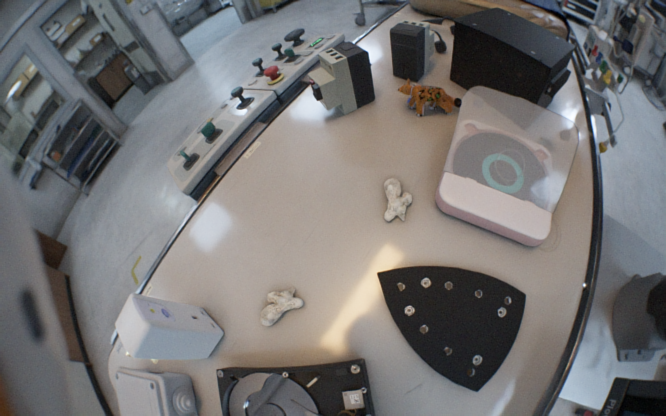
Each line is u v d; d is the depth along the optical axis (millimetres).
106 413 680
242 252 267
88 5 1879
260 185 312
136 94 3380
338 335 201
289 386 171
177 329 160
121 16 1792
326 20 2539
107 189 1946
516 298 166
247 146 379
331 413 155
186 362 208
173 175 373
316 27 2463
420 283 200
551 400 114
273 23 2984
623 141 864
